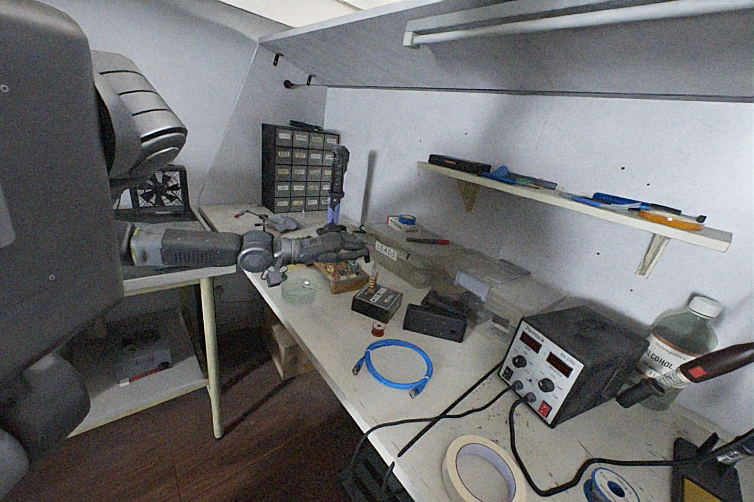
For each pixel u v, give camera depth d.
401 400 0.520
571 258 0.728
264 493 0.992
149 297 1.340
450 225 0.989
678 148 0.563
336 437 1.203
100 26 0.935
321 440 1.183
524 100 0.758
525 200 0.792
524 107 0.761
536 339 0.521
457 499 0.378
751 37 0.389
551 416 0.502
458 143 0.921
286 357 1.364
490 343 0.706
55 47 0.187
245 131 1.277
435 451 0.445
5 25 0.161
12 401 0.254
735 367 0.396
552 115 0.715
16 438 0.269
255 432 1.172
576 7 0.413
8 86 0.167
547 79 0.661
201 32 1.089
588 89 0.638
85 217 0.232
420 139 1.033
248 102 1.240
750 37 0.390
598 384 0.505
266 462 1.079
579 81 0.623
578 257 0.716
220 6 1.092
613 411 0.570
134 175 0.320
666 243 0.592
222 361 1.465
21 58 0.171
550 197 0.609
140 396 0.944
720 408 0.570
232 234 0.602
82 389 0.316
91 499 0.911
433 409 0.513
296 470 1.070
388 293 0.768
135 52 1.005
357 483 1.062
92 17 0.918
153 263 0.546
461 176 0.761
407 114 1.061
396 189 1.159
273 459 1.092
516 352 0.559
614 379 0.526
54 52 0.187
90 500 0.908
